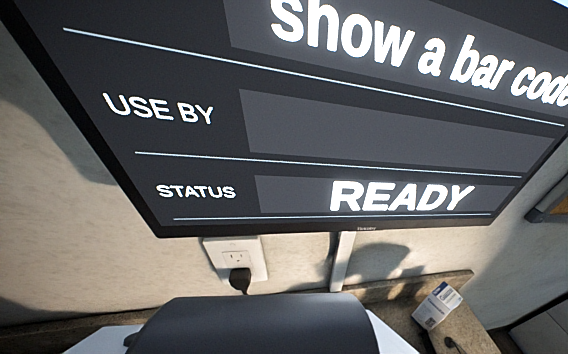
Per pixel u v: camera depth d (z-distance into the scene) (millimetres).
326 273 411
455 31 125
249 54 111
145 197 151
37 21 88
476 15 123
